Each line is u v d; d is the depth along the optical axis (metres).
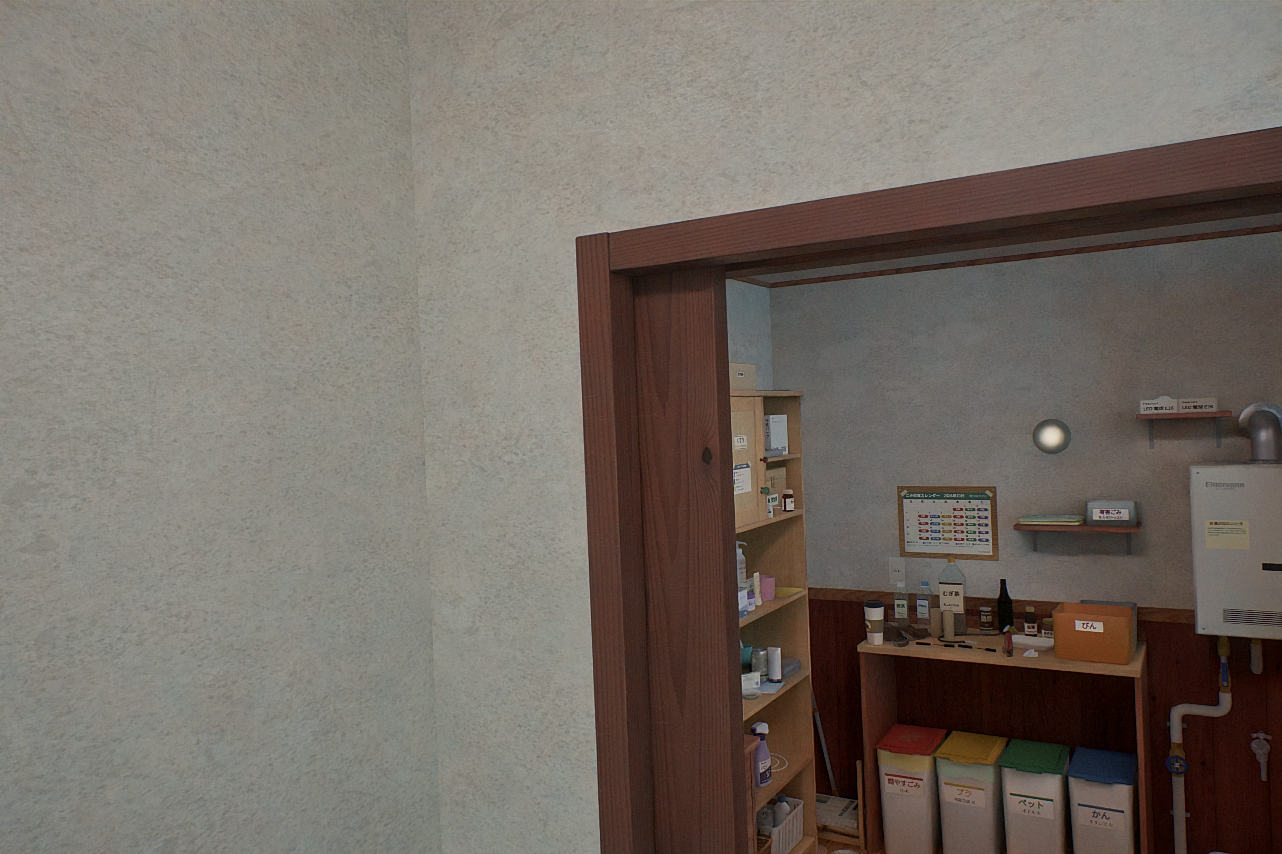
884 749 3.806
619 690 0.957
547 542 1.010
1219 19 0.691
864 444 4.229
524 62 1.009
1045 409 3.846
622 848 0.960
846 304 4.254
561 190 0.989
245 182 0.900
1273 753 3.476
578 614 0.992
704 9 0.901
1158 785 3.668
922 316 4.085
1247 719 3.514
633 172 0.945
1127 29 0.721
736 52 0.885
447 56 1.063
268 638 0.905
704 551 0.964
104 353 0.778
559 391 0.997
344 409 0.995
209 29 0.872
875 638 3.779
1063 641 3.455
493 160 1.034
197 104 0.859
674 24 0.917
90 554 0.763
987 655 3.556
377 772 1.018
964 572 4.024
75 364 0.758
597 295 0.958
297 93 0.956
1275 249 3.439
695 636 0.972
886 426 4.177
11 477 0.714
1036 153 0.756
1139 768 3.316
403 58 1.087
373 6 1.049
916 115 0.803
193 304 0.849
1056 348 3.819
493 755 1.056
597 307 0.959
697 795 0.975
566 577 0.999
